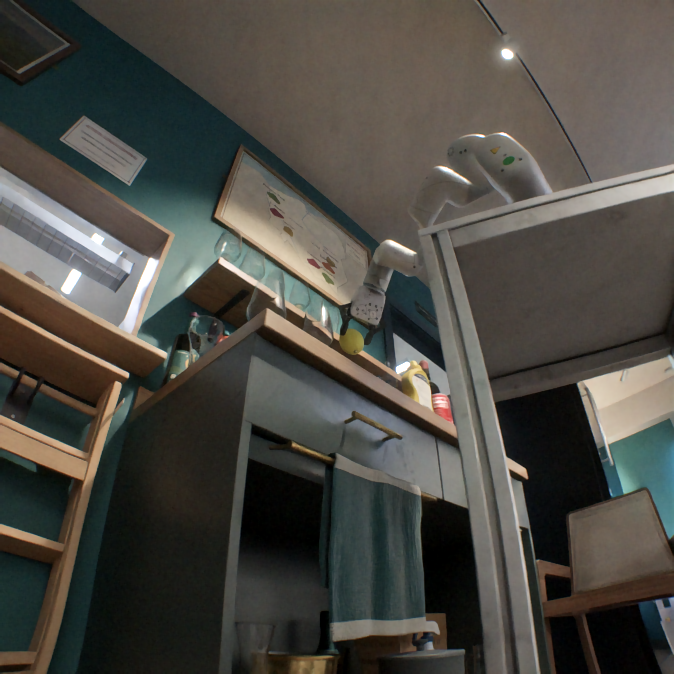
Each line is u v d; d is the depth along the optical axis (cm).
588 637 128.9
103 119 136.8
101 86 142.6
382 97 197.7
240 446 59.3
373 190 241.4
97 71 144.0
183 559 55.8
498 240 53.3
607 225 50.4
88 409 86.2
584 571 144.3
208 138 182.8
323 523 60.0
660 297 66.0
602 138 205.7
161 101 168.2
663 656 160.9
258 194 191.0
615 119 195.4
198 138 177.0
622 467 415.6
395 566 62.2
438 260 54.8
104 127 135.7
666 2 149.2
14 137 104.1
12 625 60.8
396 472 83.7
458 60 180.4
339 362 82.0
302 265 191.4
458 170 106.6
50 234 130.4
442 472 97.0
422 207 117.7
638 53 165.8
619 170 220.6
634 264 60.4
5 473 72.3
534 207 53.4
